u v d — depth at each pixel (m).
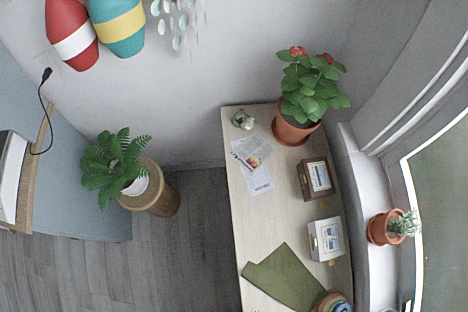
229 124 0.715
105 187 0.621
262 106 0.745
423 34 0.196
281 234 0.578
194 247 1.145
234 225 0.589
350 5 0.369
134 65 0.522
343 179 0.633
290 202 0.614
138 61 0.512
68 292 0.939
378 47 0.358
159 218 1.206
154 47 0.479
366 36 0.388
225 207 1.239
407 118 0.321
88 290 0.975
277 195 0.623
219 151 1.148
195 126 0.884
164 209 1.056
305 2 0.382
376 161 0.491
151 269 1.081
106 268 1.058
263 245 0.566
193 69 0.582
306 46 0.523
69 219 0.601
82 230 0.671
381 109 0.389
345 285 0.503
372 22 0.344
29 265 0.958
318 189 0.561
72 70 0.463
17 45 0.275
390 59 0.331
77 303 0.915
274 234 0.578
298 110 0.498
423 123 0.308
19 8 0.178
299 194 0.624
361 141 0.491
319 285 0.509
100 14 0.256
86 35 0.312
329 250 0.494
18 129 0.370
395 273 0.367
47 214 0.479
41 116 0.485
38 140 0.464
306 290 0.505
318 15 0.416
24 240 1.041
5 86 0.286
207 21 0.431
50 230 0.485
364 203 0.448
